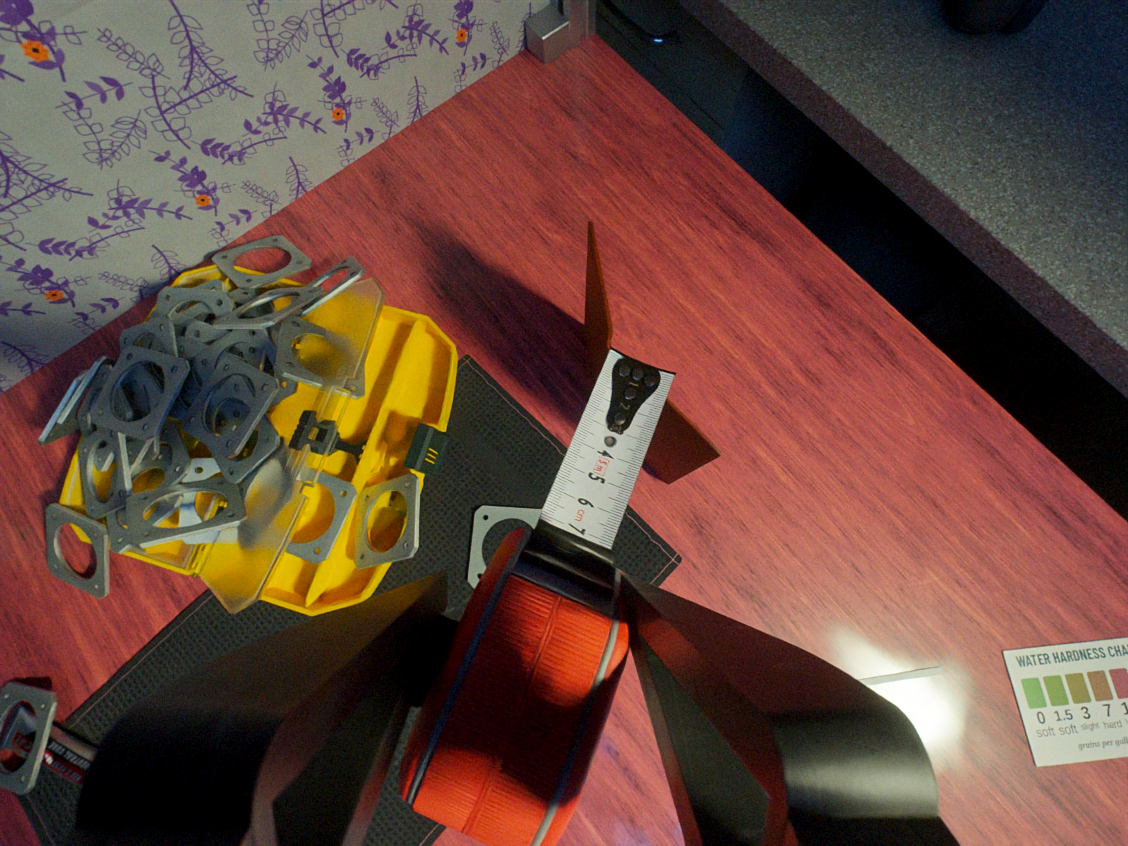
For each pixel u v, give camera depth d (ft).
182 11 1.269
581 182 1.897
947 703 1.444
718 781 0.304
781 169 3.464
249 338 1.464
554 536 0.512
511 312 1.768
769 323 1.743
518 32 1.978
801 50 1.781
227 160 1.622
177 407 1.518
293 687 0.228
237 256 1.746
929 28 1.797
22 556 1.585
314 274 1.817
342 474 1.617
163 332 1.489
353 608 0.334
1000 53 1.765
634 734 1.436
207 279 1.762
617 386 0.652
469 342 1.742
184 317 1.554
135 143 1.420
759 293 1.772
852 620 1.503
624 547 1.555
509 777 0.348
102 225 1.527
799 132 3.113
